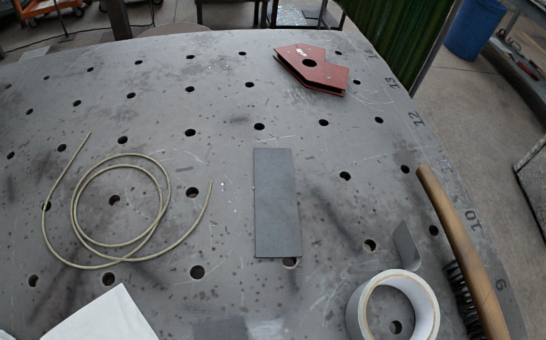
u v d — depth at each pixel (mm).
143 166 359
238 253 304
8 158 355
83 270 274
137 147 376
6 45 2096
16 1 1929
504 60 2606
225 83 465
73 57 501
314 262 303
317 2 2722
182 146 382
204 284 281
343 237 322
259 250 304
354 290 287
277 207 336
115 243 297
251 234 318
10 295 243
